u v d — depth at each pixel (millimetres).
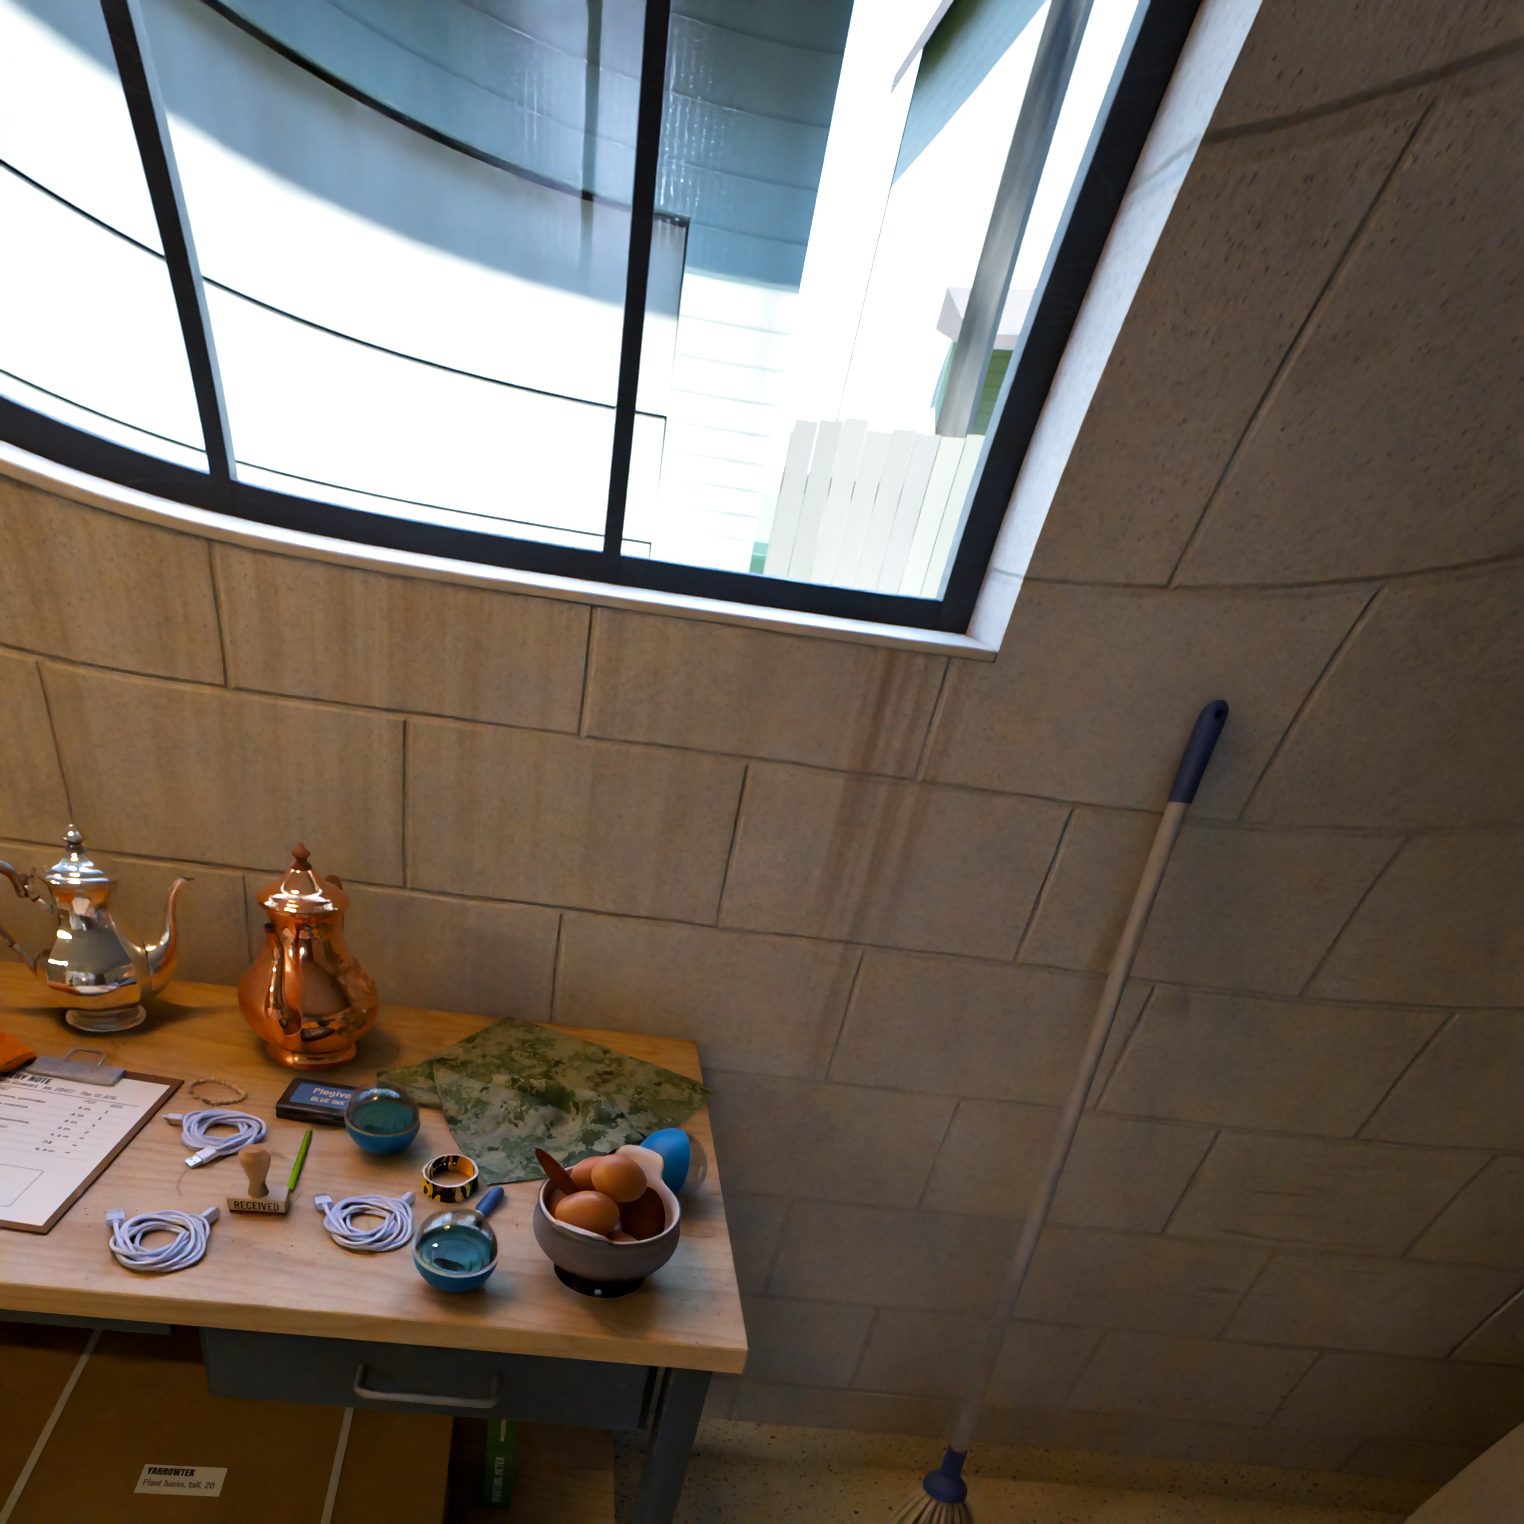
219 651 1158
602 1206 912
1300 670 1185
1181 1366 1861
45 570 1121
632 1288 987
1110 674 1176
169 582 1121
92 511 1092
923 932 1361
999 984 1406
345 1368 1003
